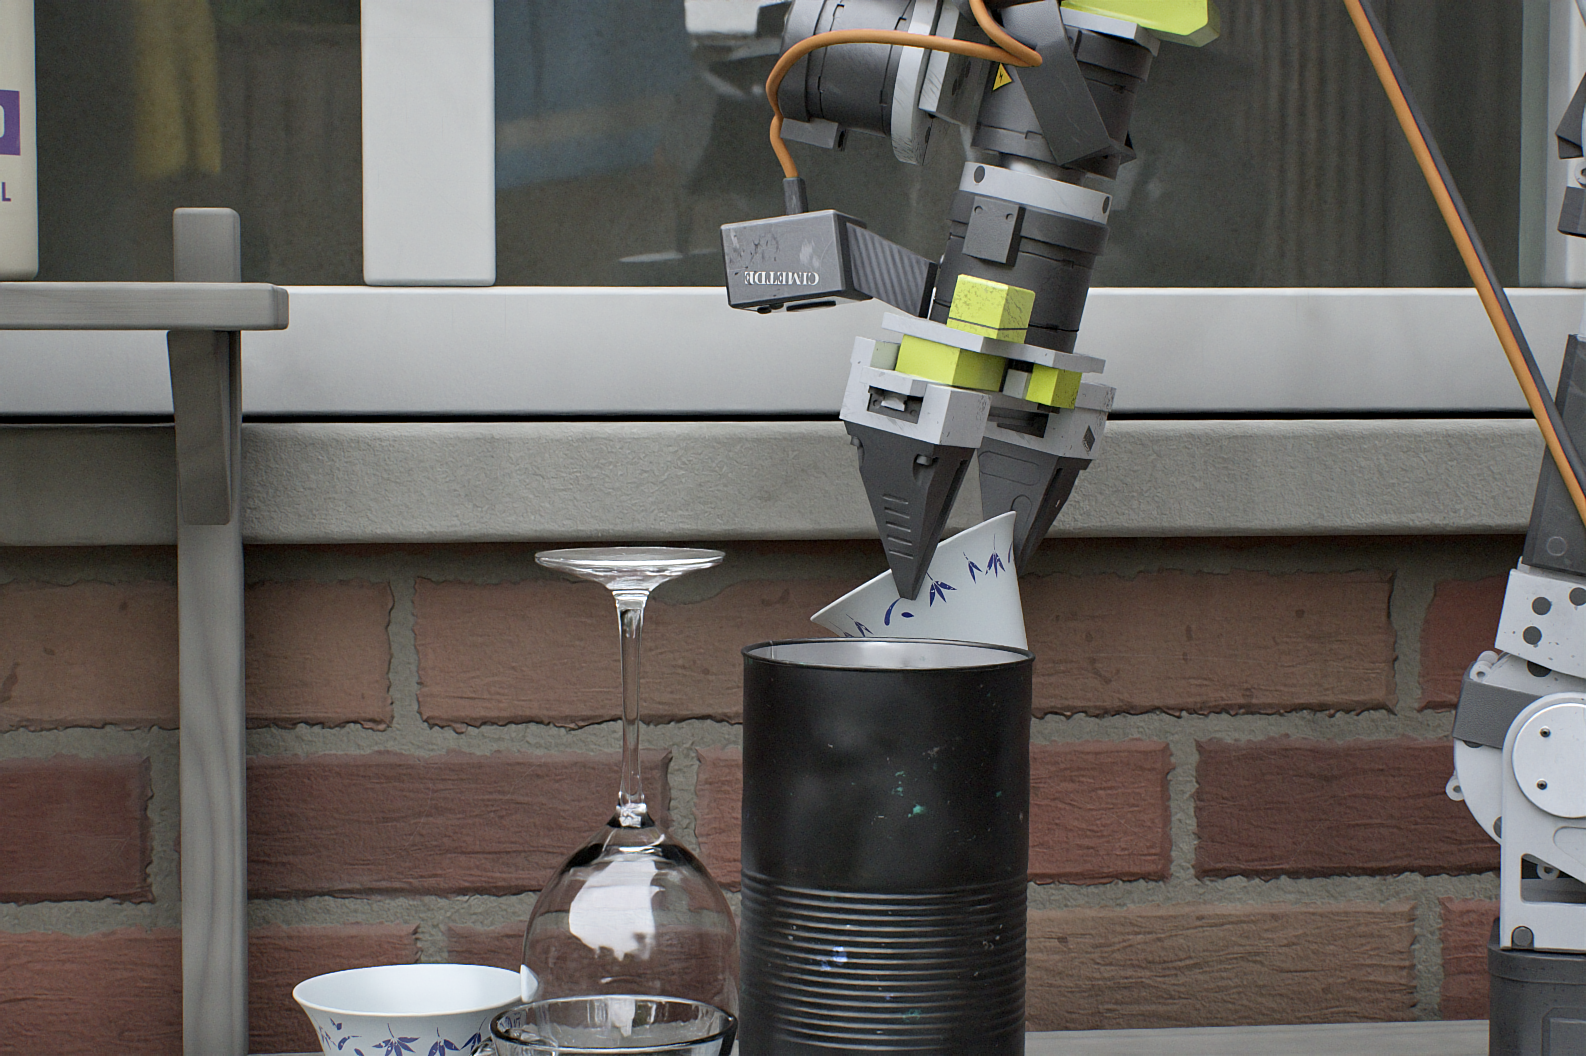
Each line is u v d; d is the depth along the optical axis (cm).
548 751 137.2
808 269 118.6
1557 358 150.0
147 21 279.2
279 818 135.9
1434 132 279.7
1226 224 292.6
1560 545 112.2
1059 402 119.2
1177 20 116.7
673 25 285.0
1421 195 283.4
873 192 288.3
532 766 137.1
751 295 119.1
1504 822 113.2
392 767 136.3
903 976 103.7
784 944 105.0
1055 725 139.9
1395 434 137.4
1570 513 112.1
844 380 145.8
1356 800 141.9
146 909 135.4
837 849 103.7
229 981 130.4
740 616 137.8
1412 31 285.7
